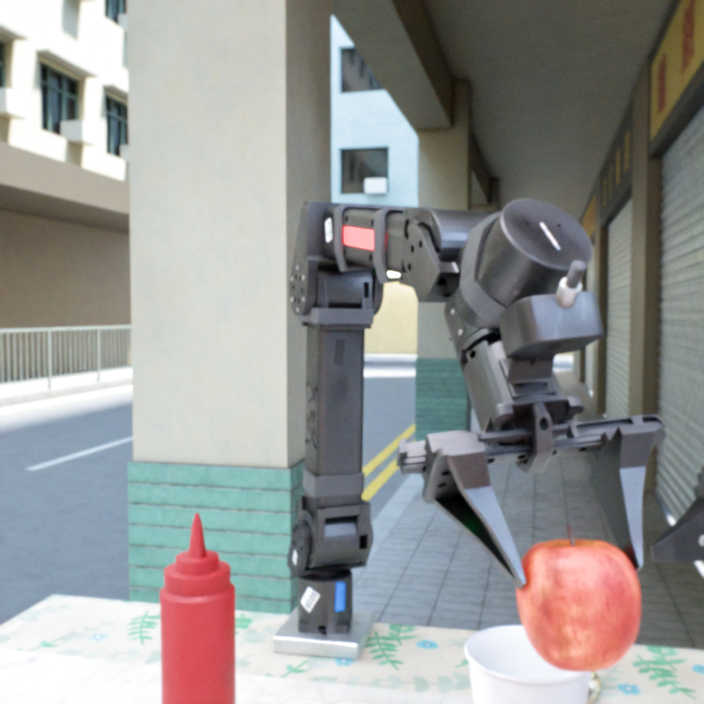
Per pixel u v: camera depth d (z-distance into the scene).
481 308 0.508
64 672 0.790
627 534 0.454
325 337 0.800
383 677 0.783
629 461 0.468
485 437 0.475
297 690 0.752
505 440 0.482
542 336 0.423
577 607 0.415
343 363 0.810
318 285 0.787
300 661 0.819
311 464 0.830
